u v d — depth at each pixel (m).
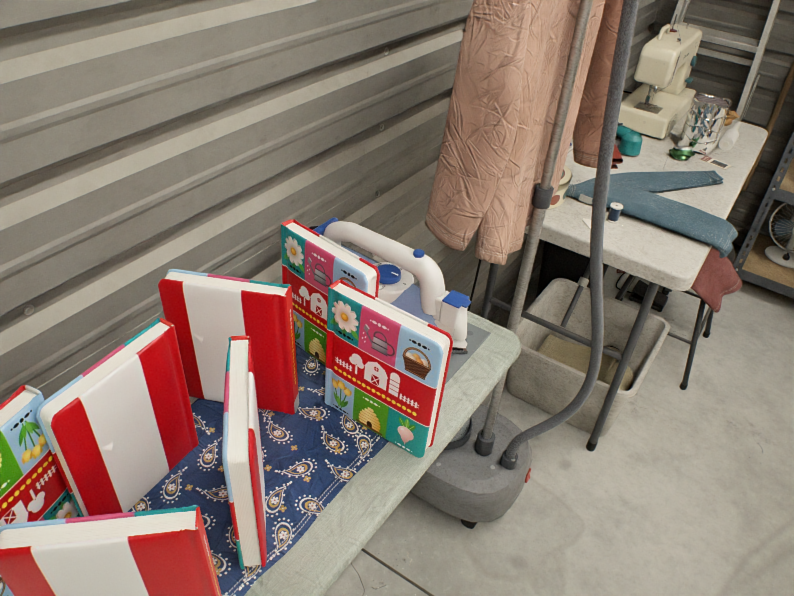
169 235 0.935
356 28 1.074
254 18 0.881
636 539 1.739
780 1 2.366
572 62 1.091
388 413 0.831
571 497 1.839
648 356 2.185
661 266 1.476
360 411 0.864
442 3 1.267
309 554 0.727
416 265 0.956
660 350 2.384
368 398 0.839
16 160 0.677
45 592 0.529
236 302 0.779
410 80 1.283
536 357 1.963
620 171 1.868
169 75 0.800
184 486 0.785
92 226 0.792
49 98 0.681
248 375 0.660
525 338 2.177
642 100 2.147
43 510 0.664
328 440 0.858
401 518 1.750
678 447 2.012
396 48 1.231
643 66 1.989
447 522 1.749
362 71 1.156
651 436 2.042
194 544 0.528
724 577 1.660
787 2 2.447
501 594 1.593
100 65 0.716
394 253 0.972
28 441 0.616
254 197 1.060
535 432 1.602
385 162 1.328
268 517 0.759
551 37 0.983
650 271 1.485
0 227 0.694
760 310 2.630
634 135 1.922
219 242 1.003
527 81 0.958
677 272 1.460
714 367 2.327
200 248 0.973
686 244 1.563
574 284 2.268
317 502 0.781
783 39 2.514
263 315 0.785
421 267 0.953
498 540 1.714
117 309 0.881
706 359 2.360
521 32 0.886
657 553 1.708
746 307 2.640
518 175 1.053
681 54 1.986
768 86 2.628
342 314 0.789
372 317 0.759
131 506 0.751
